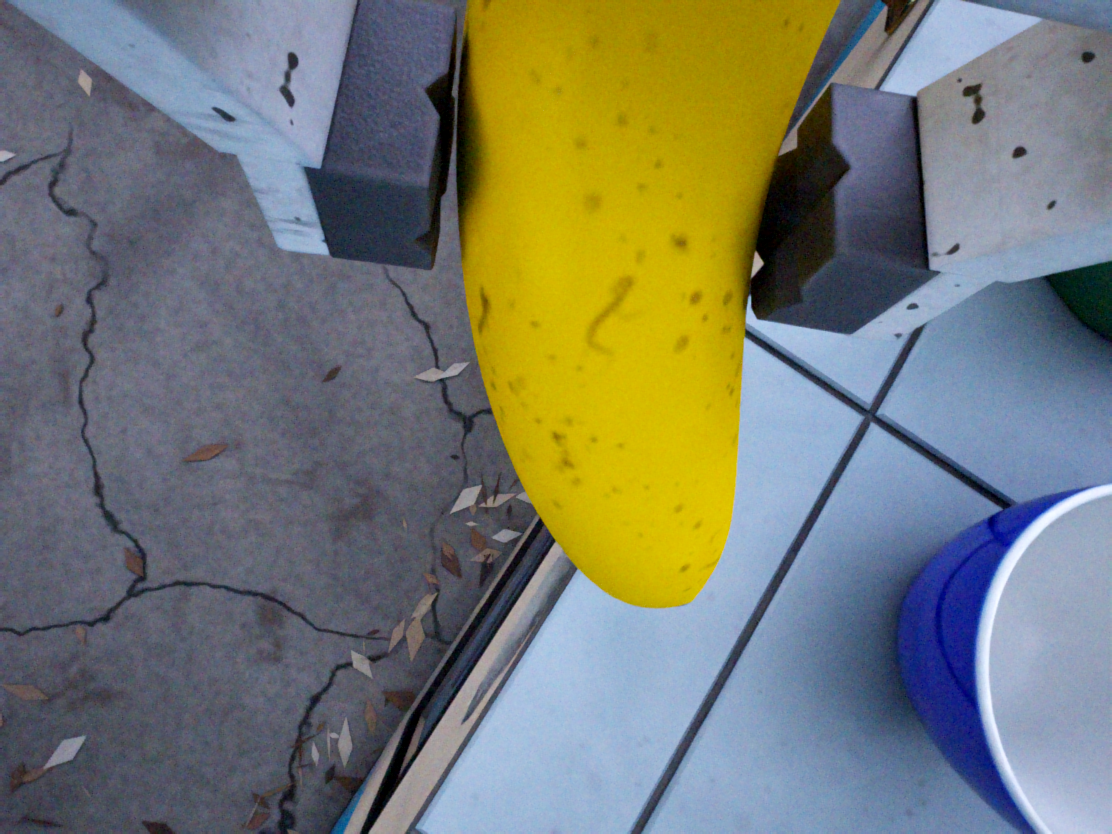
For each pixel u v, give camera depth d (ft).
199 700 3.108
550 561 1.478
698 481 0.258
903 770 0.781
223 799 3.048
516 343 0.221
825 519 0.823
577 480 0.245
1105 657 0.739
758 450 0.830
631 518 0.256
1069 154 0.175
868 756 0.780
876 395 0.860
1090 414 0.878
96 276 3.391
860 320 0.230
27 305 3.336
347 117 0.184
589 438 0.233
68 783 3.003
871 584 0.815
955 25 0.962
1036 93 0.185
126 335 3.355
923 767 0.784
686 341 0.219
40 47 3.567
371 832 1.454
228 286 3.442
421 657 3.225
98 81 3.562
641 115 0.182
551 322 0.211
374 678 3.189
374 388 3.420
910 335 0.879
